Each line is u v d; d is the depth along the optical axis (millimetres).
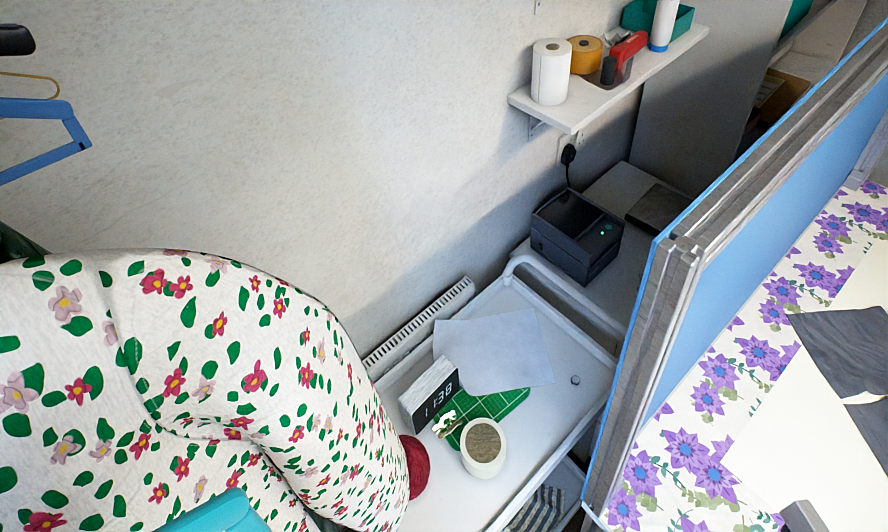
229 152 743
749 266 975
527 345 1215
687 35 1246
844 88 663
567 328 1231
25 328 213
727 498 910
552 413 1092
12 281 211
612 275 1352
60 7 536
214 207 767
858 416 984
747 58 1275
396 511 626
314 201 896
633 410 661
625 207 1529
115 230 682
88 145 383
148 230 713
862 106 993
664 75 1480
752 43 1250
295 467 379
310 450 376
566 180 1530
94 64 580
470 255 1346
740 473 936
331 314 409
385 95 897
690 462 959
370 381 519
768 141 587
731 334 1140
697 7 1316
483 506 976
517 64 1113
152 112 646
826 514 877
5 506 220
